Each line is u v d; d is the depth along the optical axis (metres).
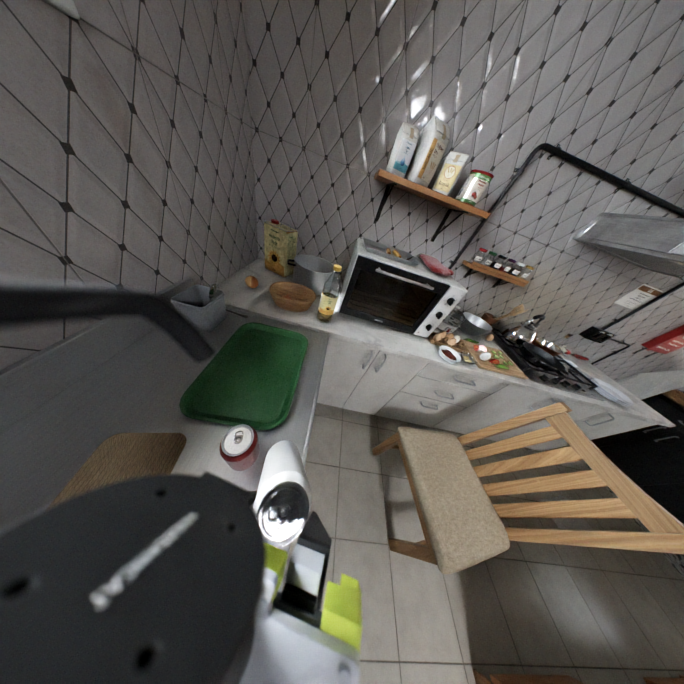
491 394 1.087
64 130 0.314
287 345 0.672
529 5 0.565
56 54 0.288
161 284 0.568
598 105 0.679
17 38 0.255
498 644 0.833
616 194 0.840
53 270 0.343
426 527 0.734
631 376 1.645
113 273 0.437
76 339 0.391
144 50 0.388
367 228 1.027
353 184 0.900
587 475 0.640
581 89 0.659
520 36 0.601
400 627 0.793
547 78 0.650
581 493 1.545
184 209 0.579
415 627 0.804
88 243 0.381
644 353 1.461
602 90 0.657
